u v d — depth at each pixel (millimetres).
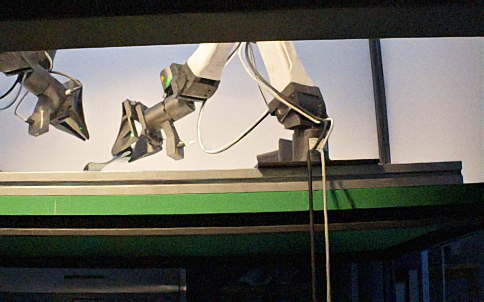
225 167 2119
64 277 2210
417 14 369
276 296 2790
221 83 2192
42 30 388
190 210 1112
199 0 369
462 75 1412
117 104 2191
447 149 1524
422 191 1098
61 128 1547
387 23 382
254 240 1555
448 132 1515
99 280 2227
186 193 1121
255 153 2126
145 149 1664
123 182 1149
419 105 1748
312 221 1041
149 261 2018
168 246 1670
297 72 1277
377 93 2125
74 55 2244
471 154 1366
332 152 2113
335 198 1104
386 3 361
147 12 370
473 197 1090
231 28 389
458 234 1327
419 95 1745
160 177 1141
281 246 1730
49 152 2161
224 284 2820
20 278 2247
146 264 2013
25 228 1134
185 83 1536
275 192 1112
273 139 2135
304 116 1228
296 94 1228
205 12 369
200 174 1139
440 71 1563
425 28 388
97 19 375
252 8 366
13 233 1126
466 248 4851
